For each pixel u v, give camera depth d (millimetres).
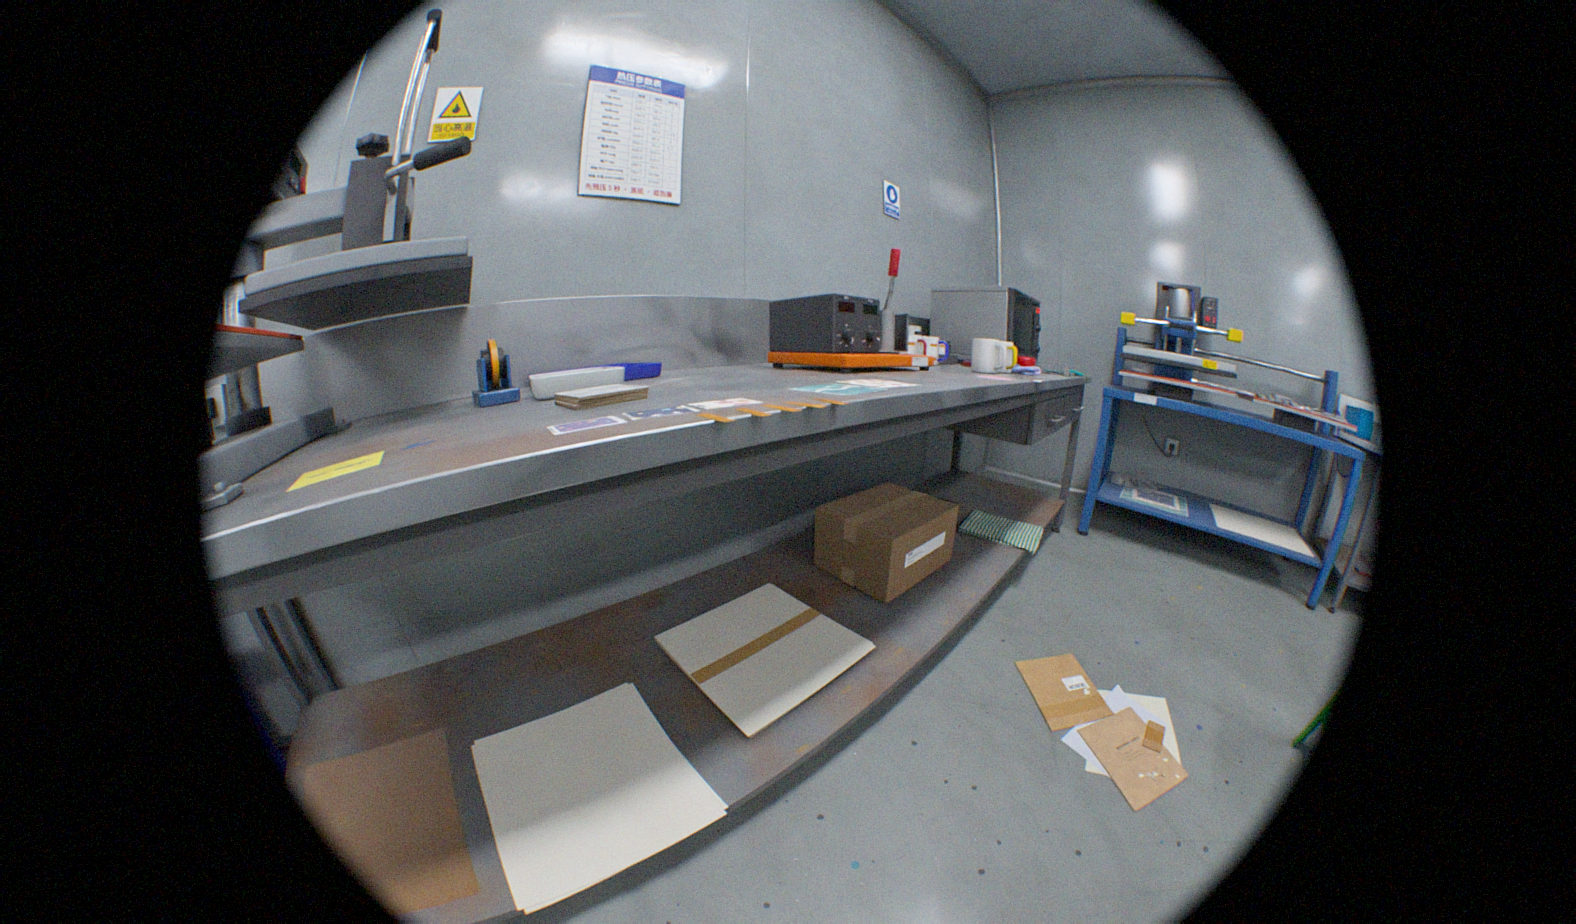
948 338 1634
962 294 1532
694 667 845
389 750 463
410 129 390
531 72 612
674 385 643
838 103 1272
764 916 451
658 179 948
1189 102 1048
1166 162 1359
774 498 1538
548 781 528
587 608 1120
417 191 559
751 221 1190
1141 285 1768
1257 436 1379
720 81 954
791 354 951
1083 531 1797
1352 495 644
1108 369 2073
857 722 905
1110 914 314
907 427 598
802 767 782
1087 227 1914
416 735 526
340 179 406
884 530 1097
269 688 393
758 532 1523
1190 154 1215
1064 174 1894
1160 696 782
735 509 1426
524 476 247
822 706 760
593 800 512
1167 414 1828
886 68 1382
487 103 580
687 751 643
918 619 1026
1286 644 732
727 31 891
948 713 904
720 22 862
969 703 927
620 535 1154
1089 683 904
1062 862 460
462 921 233
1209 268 1397
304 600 528
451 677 708
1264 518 1288
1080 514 2051
